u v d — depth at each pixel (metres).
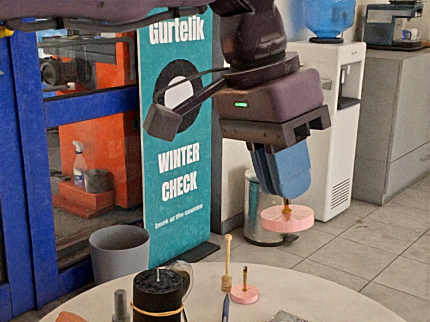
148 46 2.262
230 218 2.991
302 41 3.050
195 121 2.593
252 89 0.464
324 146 2.998
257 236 2.839
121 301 0.881
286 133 0.453
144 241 2.397
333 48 2.834
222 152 2.823
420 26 4.231
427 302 2.380
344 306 0.973
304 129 0.467
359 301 0.990
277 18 0.465
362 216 3.244
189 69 2.484
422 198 3.534
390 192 3.535
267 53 0.459
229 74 0.468
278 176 0.493
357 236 2.984
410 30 3.969
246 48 0.457
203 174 2.726
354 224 3.133
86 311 0.950
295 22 3.100
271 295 1.003
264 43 0.457
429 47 3.677
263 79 0.457
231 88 0.487
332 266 2.661
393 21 3.478
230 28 0.463
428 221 3.191
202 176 2.723
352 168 3.241
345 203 3.269
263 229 2.815
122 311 0.887
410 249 2.849
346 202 3.277
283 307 0.966
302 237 2.961
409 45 3.452
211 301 0.981
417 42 3.490
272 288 1.026
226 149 2.843
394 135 3.249
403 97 3.228
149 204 2.465
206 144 2.695
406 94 3.254
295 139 0.496
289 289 1.023
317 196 3.103
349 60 2.911
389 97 3.203
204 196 2.771
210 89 0.468
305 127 0.465
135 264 2.251
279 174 0.493
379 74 3.207
